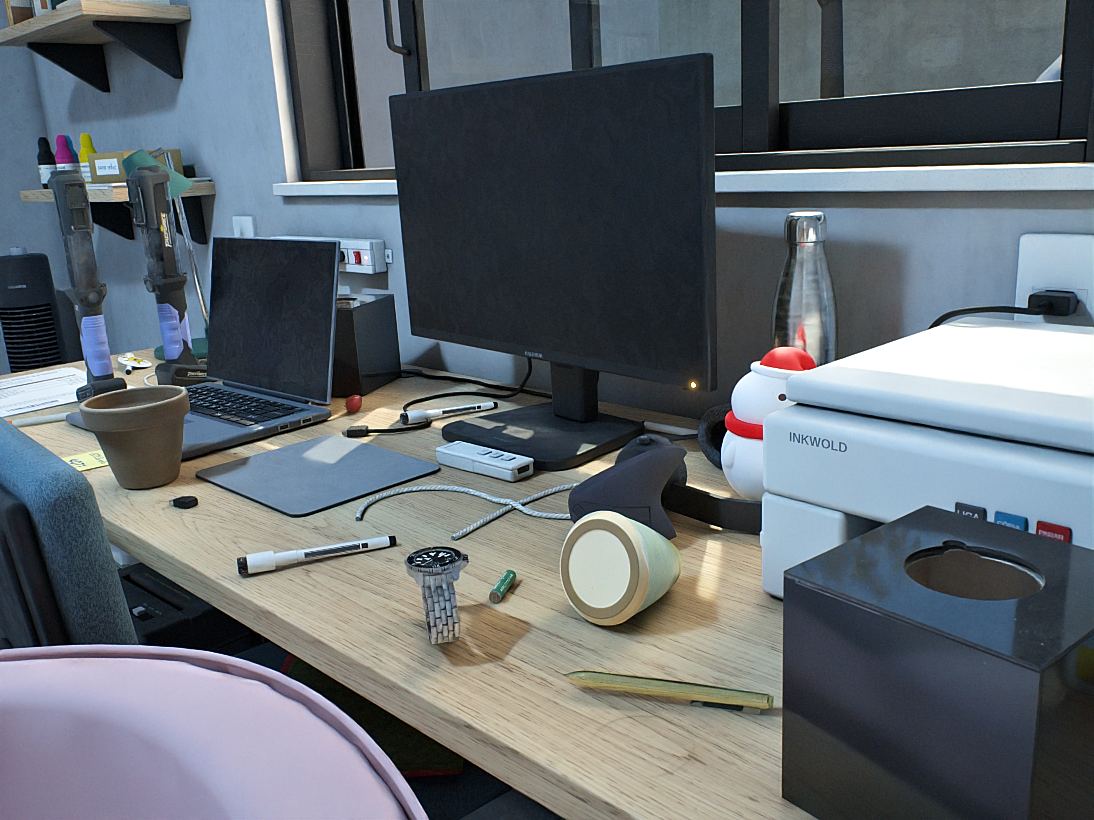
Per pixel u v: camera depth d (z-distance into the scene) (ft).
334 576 2.760
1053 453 1.969
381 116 11.009
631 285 3.356
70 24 6.334
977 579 1.792
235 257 4.844
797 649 1.635
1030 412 2.005
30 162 8.558
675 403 4.230
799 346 3.269
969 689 1.390
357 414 4.476
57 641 2.489
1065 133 3.132
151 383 5.355
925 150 3.328
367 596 2.623
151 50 6.485
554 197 3.554
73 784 2.132
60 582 2.448
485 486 3.427
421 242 4.263
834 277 3.564
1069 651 1.348
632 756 1.879
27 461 2.538
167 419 3.519
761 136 3.794
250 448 4.038
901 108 3.485
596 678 2.084
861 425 2.225
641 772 1.830
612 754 1.888
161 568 3.064
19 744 2.133
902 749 1.505
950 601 1.489
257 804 1.855
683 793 1.765
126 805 2.097
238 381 4.857
